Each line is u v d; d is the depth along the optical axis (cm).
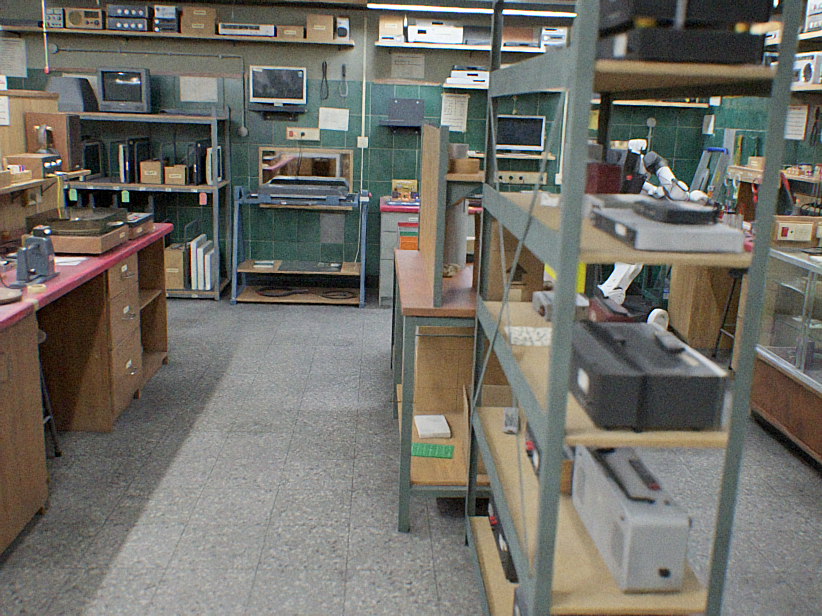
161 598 258.4
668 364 171.1
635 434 166.5
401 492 301.0
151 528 300.5
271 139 683.0
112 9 629.0
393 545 295.1
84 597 257.5
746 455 386.8
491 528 275.8
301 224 700.4
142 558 280.6
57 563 275.7
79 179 646.0
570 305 156.8
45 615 247.8
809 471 371.6
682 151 701.2
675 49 151.4
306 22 663.1
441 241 279.3
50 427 352.7
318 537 298.6
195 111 675.0
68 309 371.4
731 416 163.6
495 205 242.8
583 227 192.7
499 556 268.1
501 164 696.6
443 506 325.6
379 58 672.1
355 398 443.2
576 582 181.7
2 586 261.6
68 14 628.4
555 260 160.2
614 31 175.3
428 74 676.8
